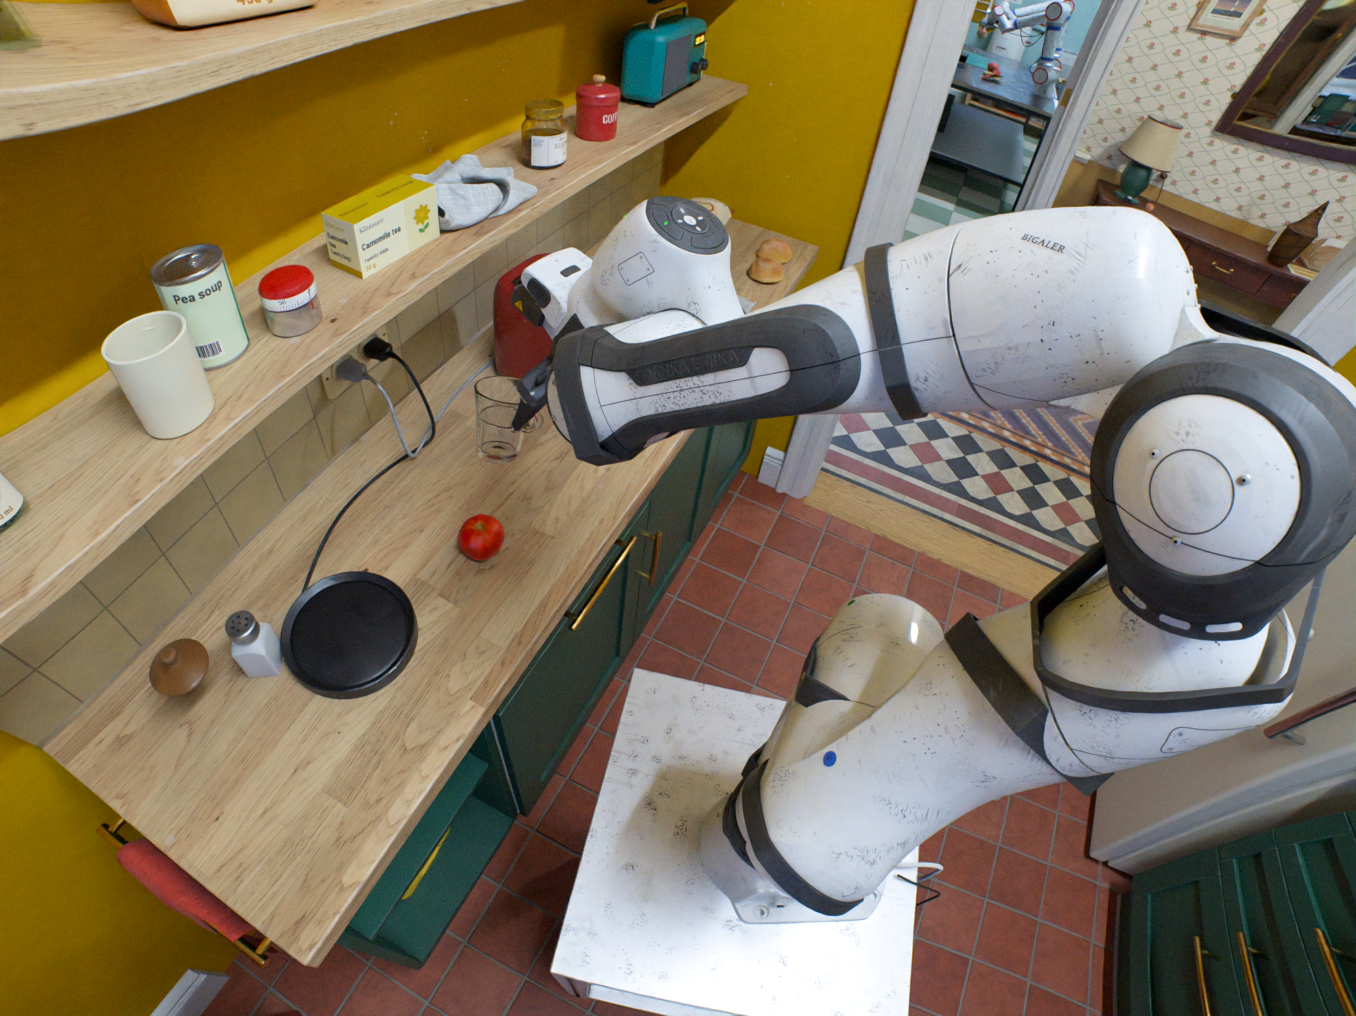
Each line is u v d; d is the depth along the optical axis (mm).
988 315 319
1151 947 1250
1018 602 2142
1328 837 995
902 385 357
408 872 992
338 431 1027
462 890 1279
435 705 803
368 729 769
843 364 364
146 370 504
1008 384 334
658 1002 1196
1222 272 2602
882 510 2345
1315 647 1100
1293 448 191
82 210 536
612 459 500
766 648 1949
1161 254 270
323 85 720
